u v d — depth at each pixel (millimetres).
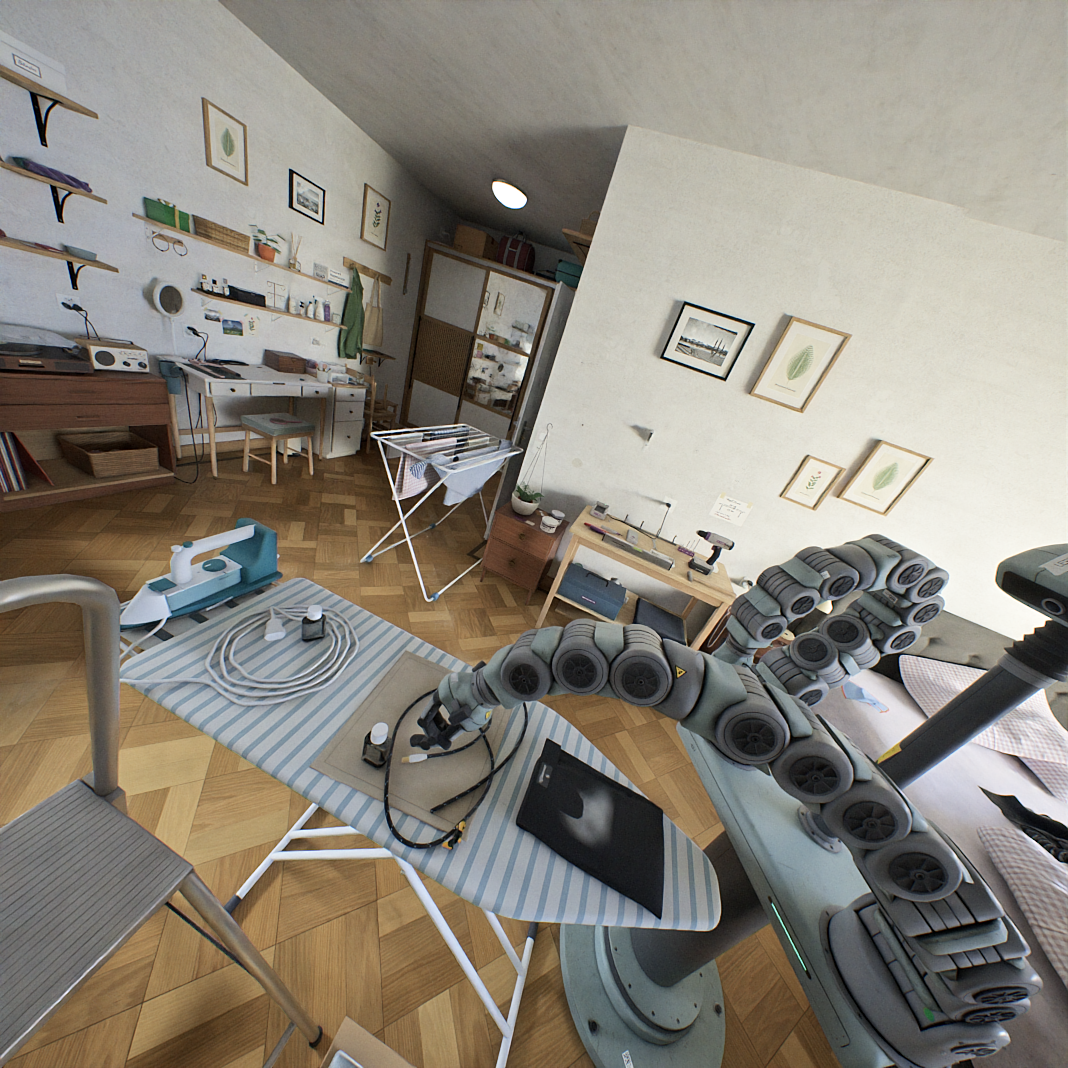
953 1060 500
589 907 532
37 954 425
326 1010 899
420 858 519
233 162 2370
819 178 1672
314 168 2822
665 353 2082
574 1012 1007
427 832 547
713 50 1296
